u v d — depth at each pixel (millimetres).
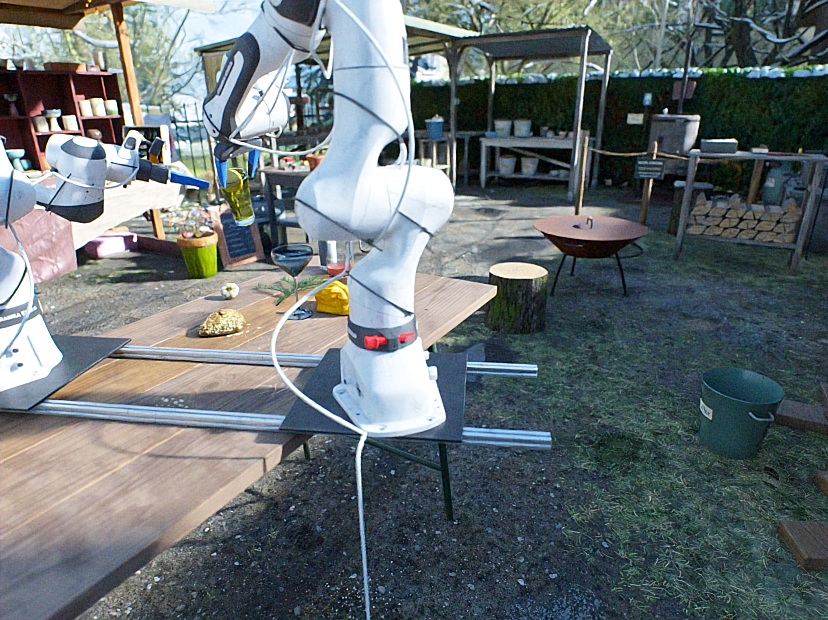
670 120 6380
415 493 1792
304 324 1277
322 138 7890
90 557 617
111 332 1249
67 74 4051
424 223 803
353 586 1445
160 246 4825
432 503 1745
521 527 1638
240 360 1083
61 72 3995
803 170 4745
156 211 4787
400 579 1465
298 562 1524
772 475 1832
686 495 1754
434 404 863
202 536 1621
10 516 681
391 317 833
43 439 843
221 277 4108
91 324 3248
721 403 1869
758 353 2730
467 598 1403
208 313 1355
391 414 807
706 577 1446
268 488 1825
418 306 1378
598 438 2063
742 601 1372
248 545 1586
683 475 1849
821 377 2479
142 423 884
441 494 1785
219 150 1207
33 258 3539
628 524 1640
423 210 793
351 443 2064
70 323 3269
